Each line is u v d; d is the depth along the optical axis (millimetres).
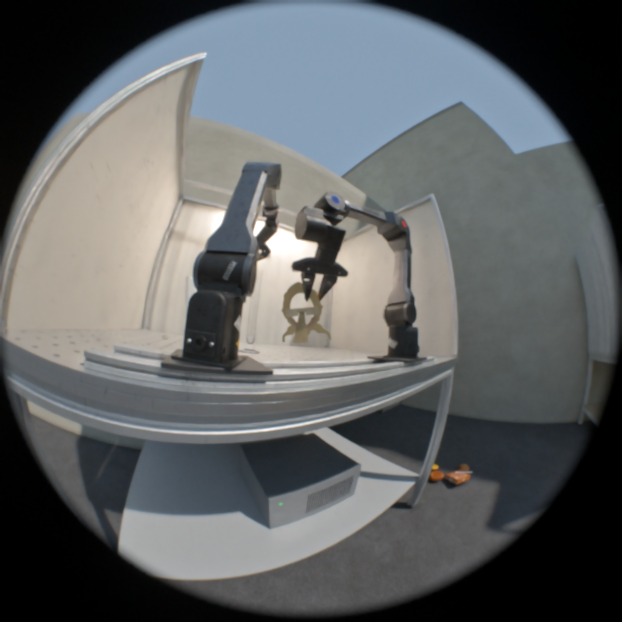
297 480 462
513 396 1023
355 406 292
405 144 2631
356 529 315
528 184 827
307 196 1716
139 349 190
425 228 871
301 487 425
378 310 1116
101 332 306
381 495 494
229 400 169
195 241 1011
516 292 1209
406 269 482
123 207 340
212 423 163
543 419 570
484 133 1130
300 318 470
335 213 387
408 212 973
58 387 54
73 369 74
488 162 1277
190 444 746
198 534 200
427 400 1986
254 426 197
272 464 546
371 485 578
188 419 149
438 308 780
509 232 1248
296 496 394
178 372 155
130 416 111
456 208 1903
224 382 181
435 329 778
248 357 286
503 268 1363
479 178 1487
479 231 1629
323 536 292
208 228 1059
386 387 314
